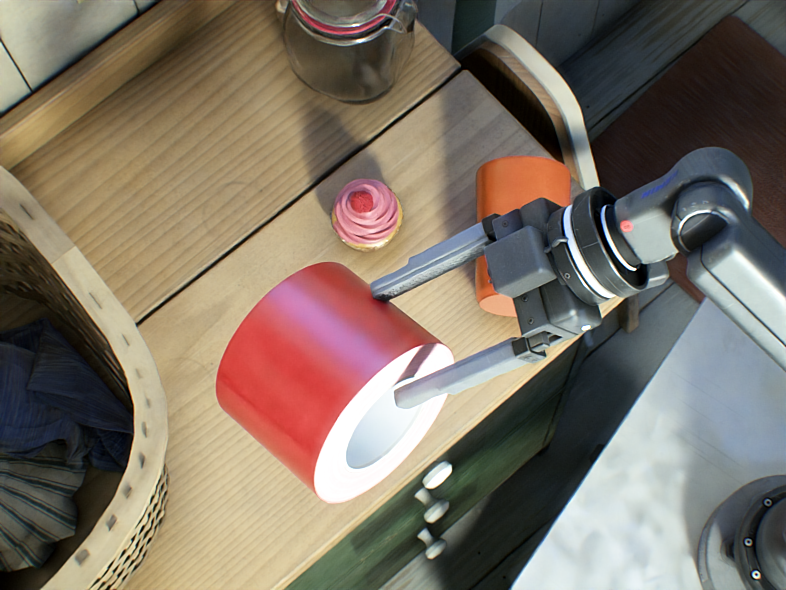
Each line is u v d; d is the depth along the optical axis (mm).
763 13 2306
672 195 800
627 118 2244
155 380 968
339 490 943
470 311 1254
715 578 1198
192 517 1200
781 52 2282
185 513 1202
